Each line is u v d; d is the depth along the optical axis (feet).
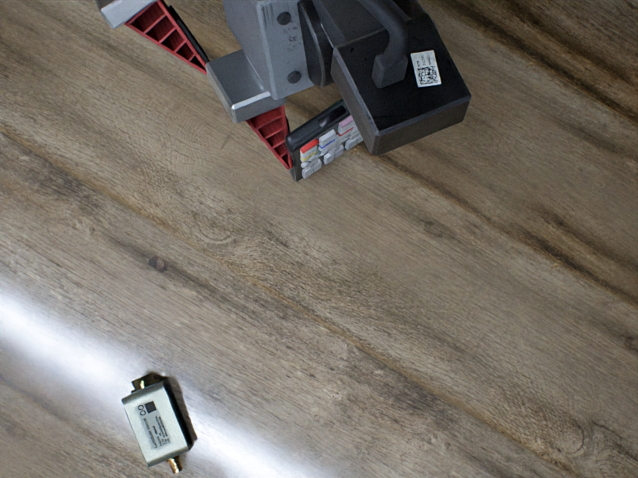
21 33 3.011
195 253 2.997
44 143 3.003
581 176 3.005
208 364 2.989
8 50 3.009
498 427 2.987
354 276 2.996
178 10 3.013
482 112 3.009
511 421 2.987
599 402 2.989
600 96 3.011
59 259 2.995
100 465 2.981
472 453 2.985
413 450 2.985
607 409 2.989
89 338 2.990
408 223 3.000
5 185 3.000
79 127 3.004
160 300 2.993
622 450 2.986
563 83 3.011
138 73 3.009
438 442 2.985
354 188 3.002
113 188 3.000
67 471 2.980
